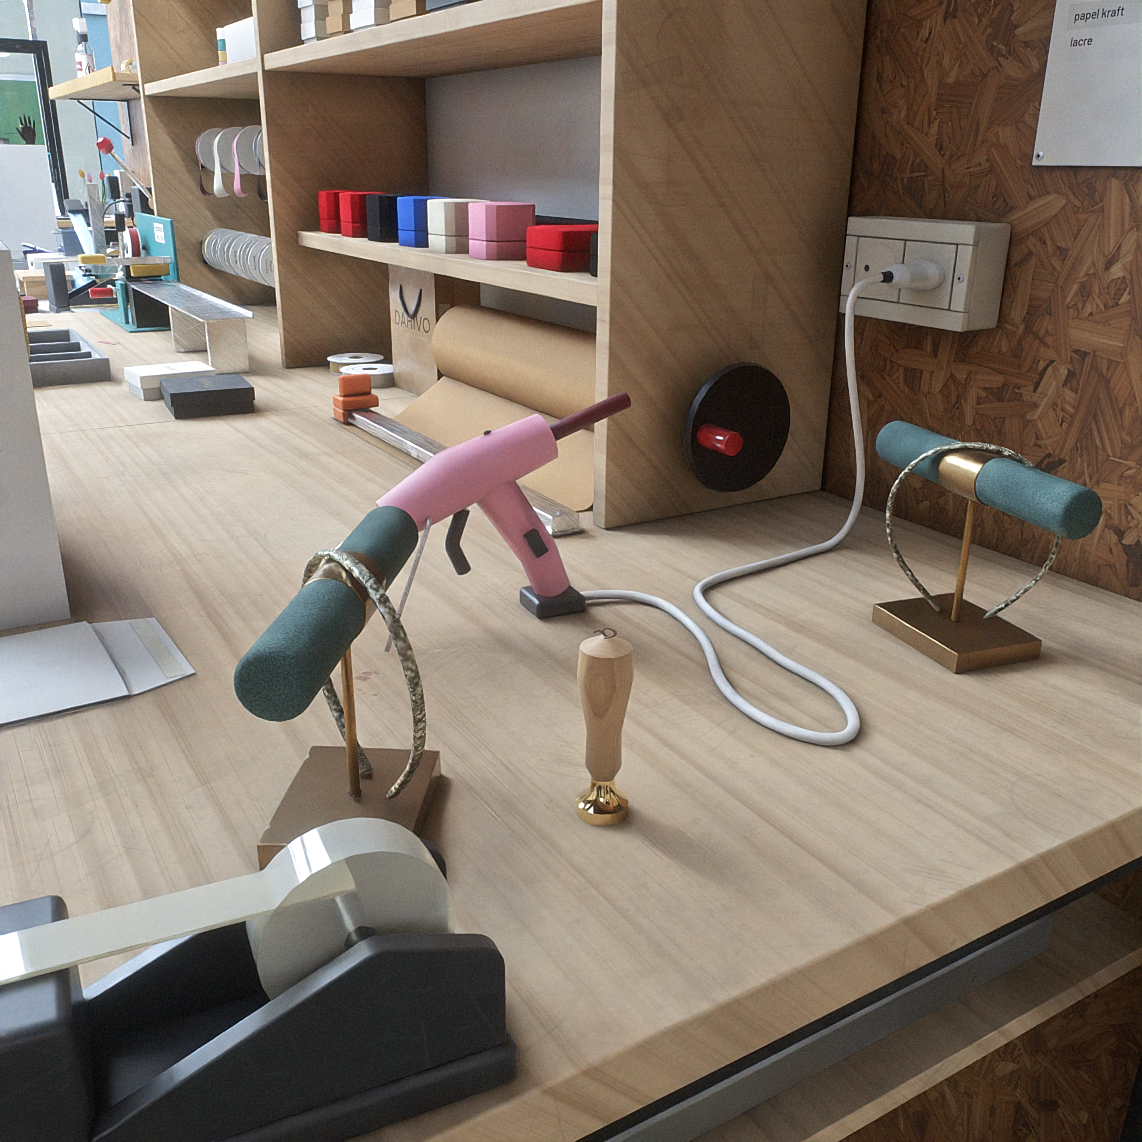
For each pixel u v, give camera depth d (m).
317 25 1.303
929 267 0.765
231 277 2.106
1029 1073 0.882
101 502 0.904
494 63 1.227
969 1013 0.623
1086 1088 0.836
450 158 1.444
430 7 1.044
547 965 0.389
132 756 0.521
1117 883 0.781
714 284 0.832
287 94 1.382
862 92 0.853
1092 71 0.687
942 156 0.800
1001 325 0.782
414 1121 0.325
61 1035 0.269
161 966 0.333
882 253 0.811
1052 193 0.730
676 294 0.816
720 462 0.848
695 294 0.825
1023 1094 0.891
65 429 1.145
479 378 1.131
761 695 0.588
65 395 1.308
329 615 0.393
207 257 1.994
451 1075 0.325
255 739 0.538
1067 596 0.730
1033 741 0.545
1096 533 0.747
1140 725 0.561
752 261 0.844
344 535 0.832
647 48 0.742
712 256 0.823
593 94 1.141
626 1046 0.354
